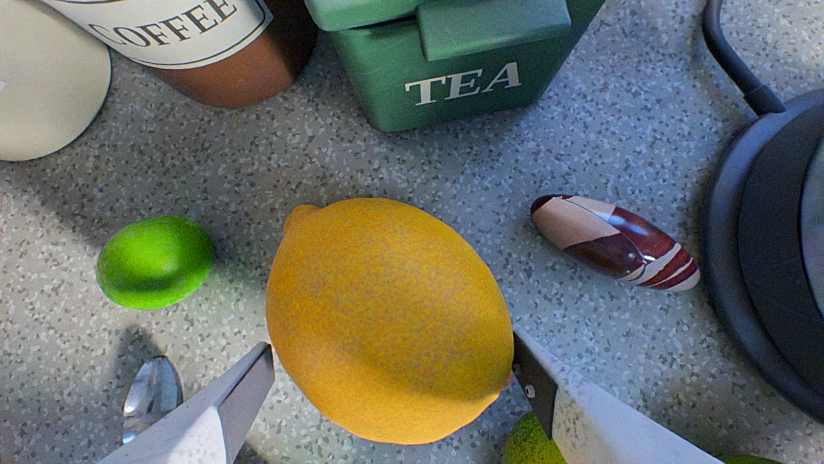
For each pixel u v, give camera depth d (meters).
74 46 0.146
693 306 0.140
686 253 0.119
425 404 0.076
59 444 0.141
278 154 0.156
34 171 0.159
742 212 0.127
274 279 0.088
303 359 0.079
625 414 0.067
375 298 0.076
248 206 0.153
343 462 0.136
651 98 0.154
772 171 0.120
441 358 0.075
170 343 0.145
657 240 0.116
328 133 0.157
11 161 0.160
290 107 0.159
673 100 0.153
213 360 0.144
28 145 0.148
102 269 0.114
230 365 0.143
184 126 0.160
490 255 0.146
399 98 0.121
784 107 0.137
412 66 0.103
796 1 0.158
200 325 0.146
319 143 0.156
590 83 0.156
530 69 0.119
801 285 0.105
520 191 0.150
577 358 0.139
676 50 0.157
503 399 0.137
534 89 0.135
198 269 0.129
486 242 0.147
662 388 0.136
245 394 0.083
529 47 0.105
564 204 0.125
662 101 0.153
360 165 0.154
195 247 0.128
